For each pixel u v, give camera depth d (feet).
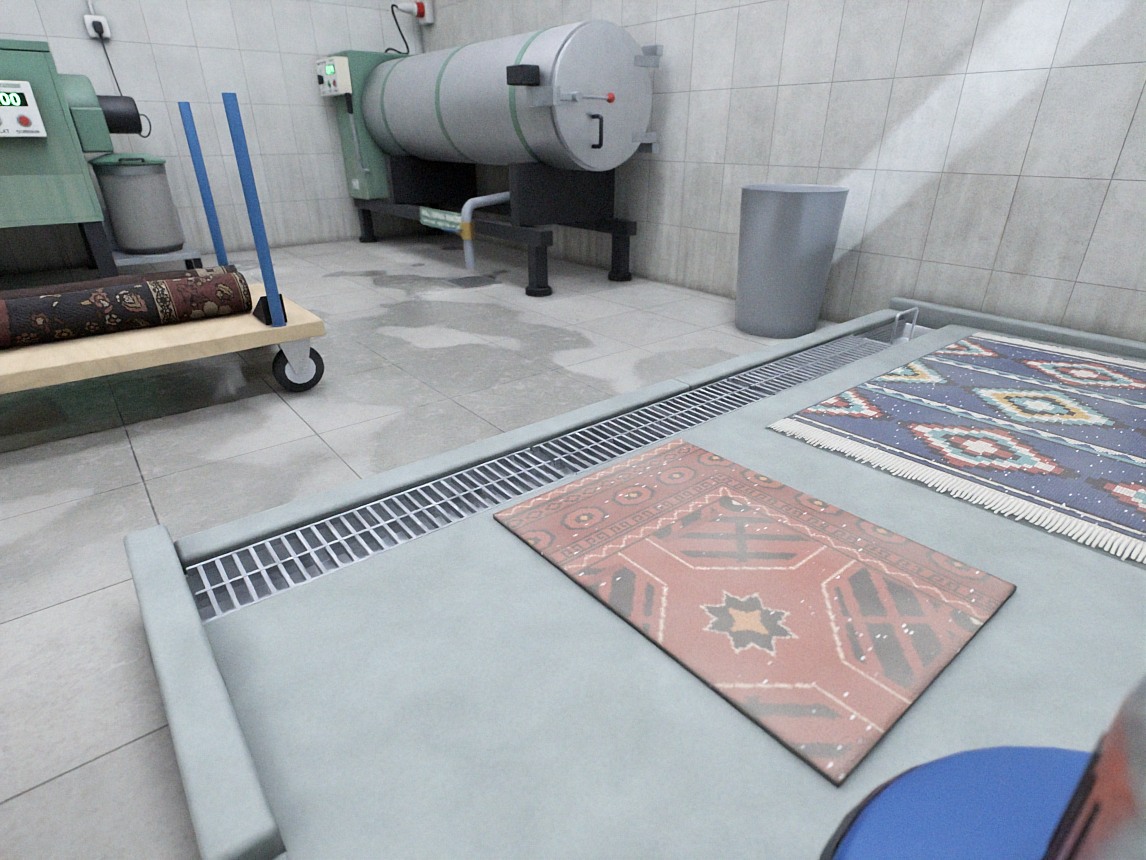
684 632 2.245
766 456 3.555
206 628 2.337
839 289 7.032
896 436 3.743
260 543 2.836
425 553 2.750
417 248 11.864
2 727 2.291
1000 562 2.633
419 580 2.579
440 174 11.327
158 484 3.879
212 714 1.836
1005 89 5.363
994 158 5.561
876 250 6.592
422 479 3.316
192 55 10.220
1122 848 0.795
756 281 6.470
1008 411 4.063
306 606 2.442
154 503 3.680
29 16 8.932
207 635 2.303
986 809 1.334
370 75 10.865
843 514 2.941
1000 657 2.150
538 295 8.315
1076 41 4.929
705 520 2.911
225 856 1.483
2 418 4.784
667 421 4.097
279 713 1.980
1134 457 3.454
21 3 8.841
